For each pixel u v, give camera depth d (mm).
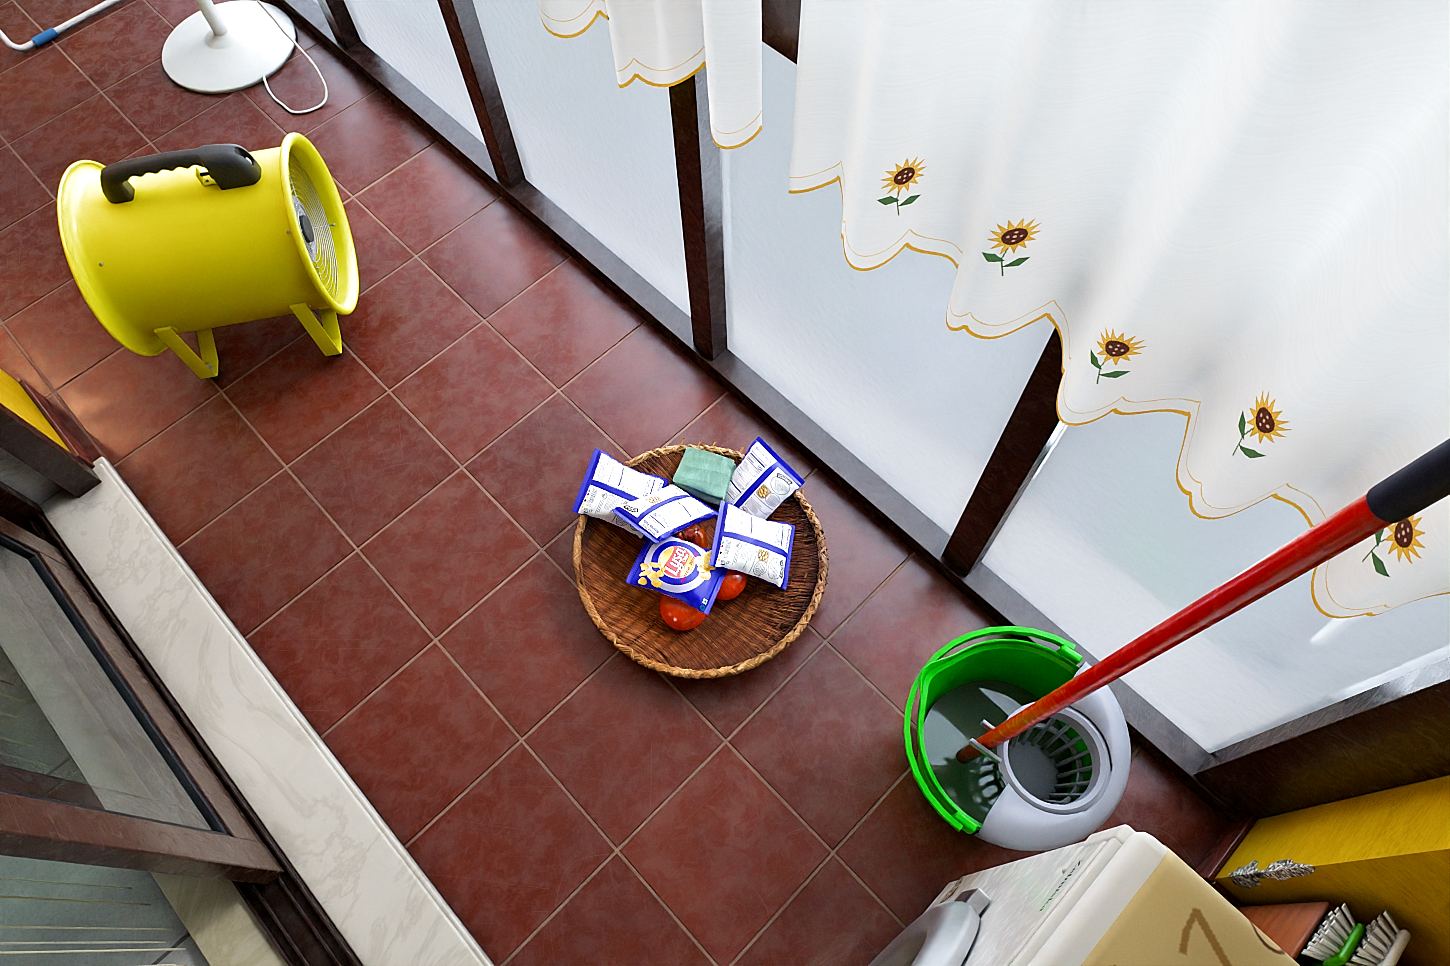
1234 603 716
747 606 1714
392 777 1615
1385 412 733
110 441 1926
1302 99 568
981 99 839
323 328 2039
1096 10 628
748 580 1744
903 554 1773
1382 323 610
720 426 1906
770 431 1898
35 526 1800
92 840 1073
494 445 1899
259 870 1435
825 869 1533
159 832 1233
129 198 1688
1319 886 1214
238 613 1754
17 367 2013
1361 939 1144
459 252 2123
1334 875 1167
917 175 911
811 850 1546
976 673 1498
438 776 1613
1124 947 718
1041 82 686
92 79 2403
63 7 2531
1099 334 822
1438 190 559
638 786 1598
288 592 1770
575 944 1493
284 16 2471
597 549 1737
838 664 1683
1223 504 853
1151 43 667
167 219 1689
